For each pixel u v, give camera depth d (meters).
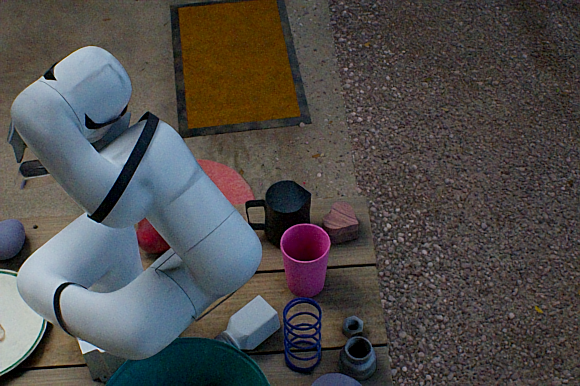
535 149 2.566
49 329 1.310
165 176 0.848
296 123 2.658
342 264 1.377
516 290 2.221
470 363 2.088
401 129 2.639
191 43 2.926
